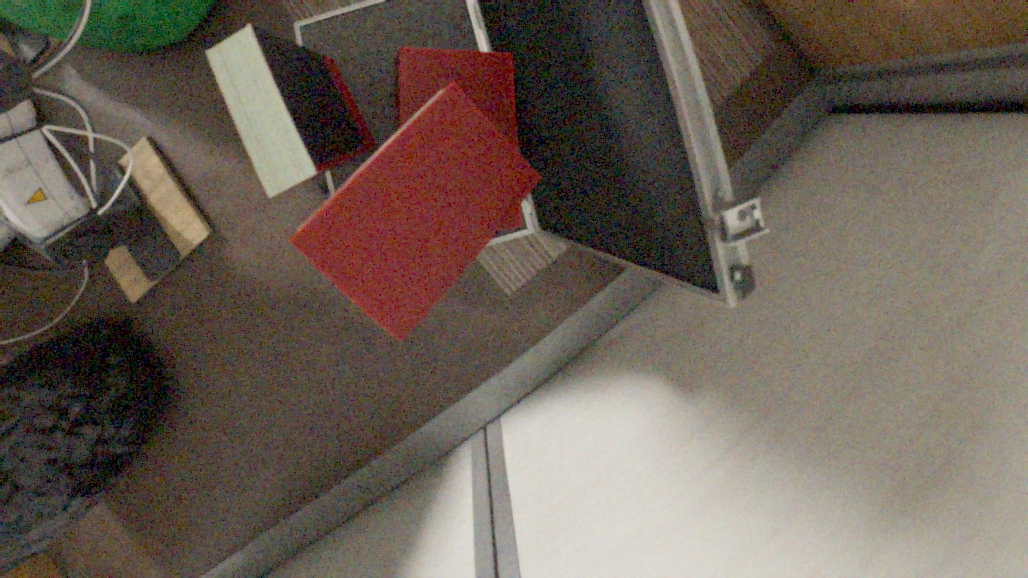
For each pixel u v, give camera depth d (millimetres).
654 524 237
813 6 442
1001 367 177
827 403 229
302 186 487
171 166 490
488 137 320
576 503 288
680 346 365
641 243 259
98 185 359
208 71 506
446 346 461
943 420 178
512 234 423
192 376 454
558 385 435
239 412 448
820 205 380
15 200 281
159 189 475
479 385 454
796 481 204
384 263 269
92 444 337
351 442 444
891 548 153
